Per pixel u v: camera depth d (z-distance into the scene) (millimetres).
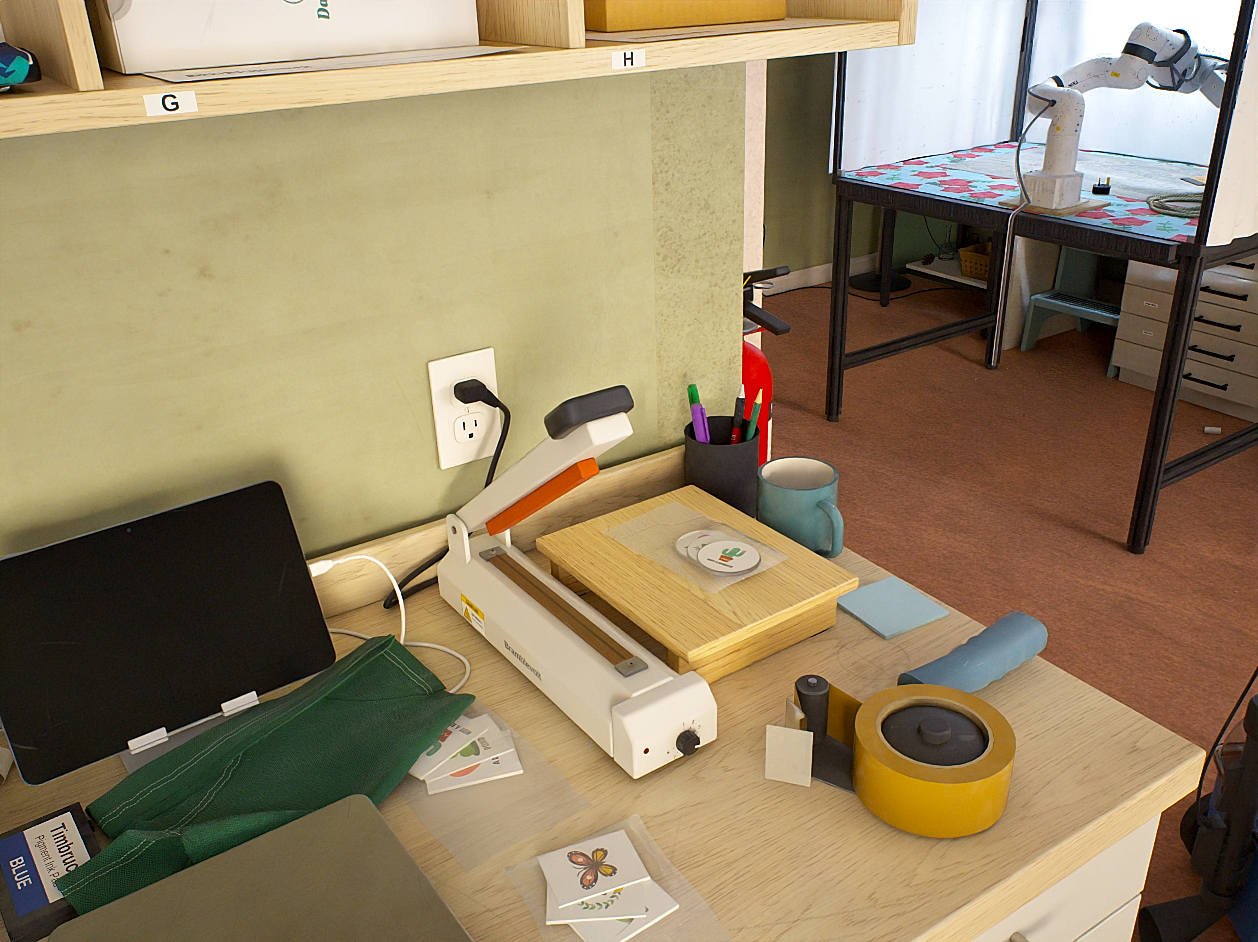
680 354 1216
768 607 927
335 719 900
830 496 1066
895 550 2942
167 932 663
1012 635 908
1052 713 883
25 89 579
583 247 1098
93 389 891
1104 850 797
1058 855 756
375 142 946
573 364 1142
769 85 4697
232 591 891
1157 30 2770
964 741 780
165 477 949
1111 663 2457
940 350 4349
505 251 1052
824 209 5119
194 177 876
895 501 3198
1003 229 2945
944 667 871
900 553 2927
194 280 904
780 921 705
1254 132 2430
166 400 926
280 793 821
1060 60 3640
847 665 951
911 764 758
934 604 1026
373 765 839
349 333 994
